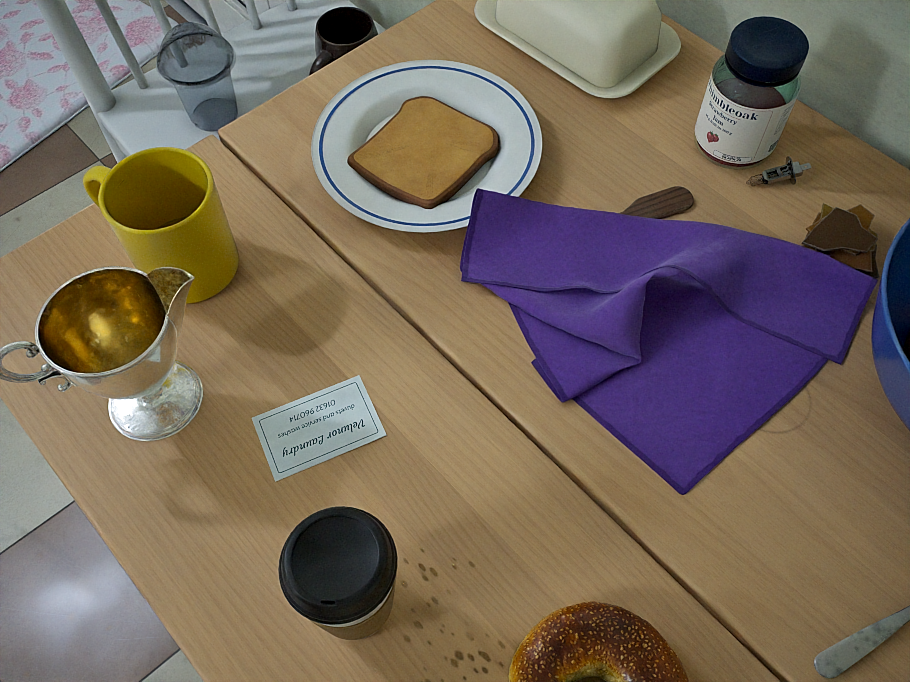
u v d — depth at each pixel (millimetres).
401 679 552
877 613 570
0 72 1877
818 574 583
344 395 655
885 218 735
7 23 1956
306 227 738
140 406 645
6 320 694
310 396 655
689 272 666
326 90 821
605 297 689
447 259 719
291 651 562
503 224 715
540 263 710
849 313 684
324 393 656
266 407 652
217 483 621
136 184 671
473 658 558
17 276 716
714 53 839
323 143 761
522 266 709
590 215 726
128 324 622
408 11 1280
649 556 591
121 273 586
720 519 603
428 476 622
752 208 742
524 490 615
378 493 616
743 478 618
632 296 654
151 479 624
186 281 578
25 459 1439
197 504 614
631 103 807
